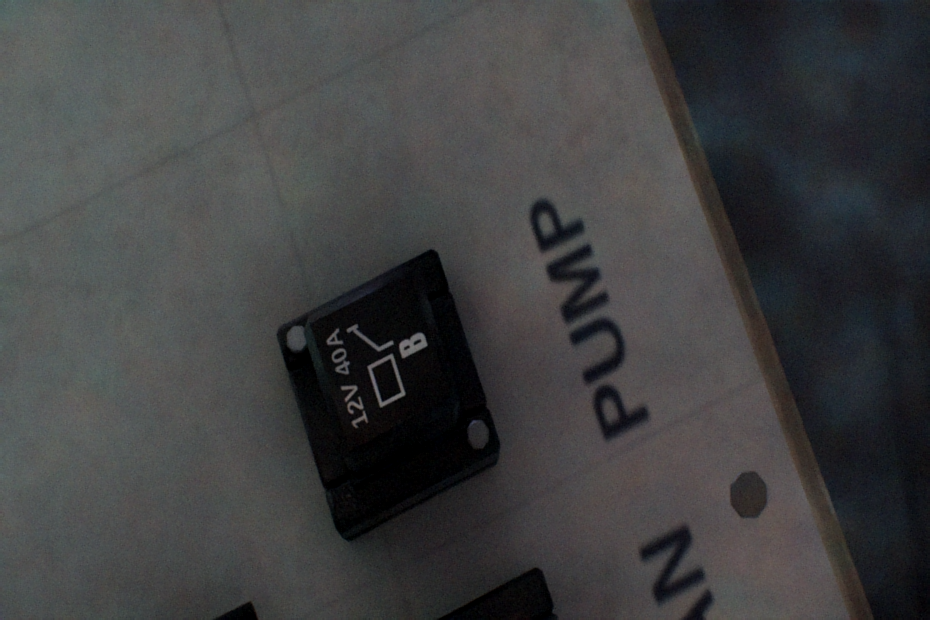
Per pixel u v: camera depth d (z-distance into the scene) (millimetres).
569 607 368
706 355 378
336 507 354
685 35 1342
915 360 1289
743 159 1322
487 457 357
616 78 390
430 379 332
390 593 369
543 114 389
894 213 1311
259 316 381
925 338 1292
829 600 367
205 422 377
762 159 1321
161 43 394
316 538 372
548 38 392
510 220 384
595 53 392
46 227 386
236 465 375
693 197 385
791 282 1302
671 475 373
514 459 374
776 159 1321
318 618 368
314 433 357
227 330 381
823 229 1310
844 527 1266
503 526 371
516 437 375
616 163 386
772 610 367
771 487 372
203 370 379
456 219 385
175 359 380
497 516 372
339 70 392
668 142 387
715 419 375
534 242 383
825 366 1290
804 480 373
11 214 387
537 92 390
